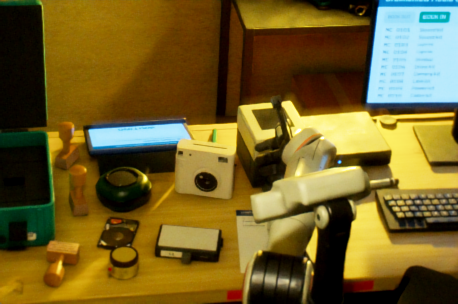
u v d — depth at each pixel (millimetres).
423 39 2410
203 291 2052
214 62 3948
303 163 1841
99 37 3830
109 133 2478
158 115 4014
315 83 3833
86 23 3797
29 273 2073
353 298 2658
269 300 1531
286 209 1455
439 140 2552
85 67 3876
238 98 4034
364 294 2657
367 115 2587
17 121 2345
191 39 3890
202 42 3903
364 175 1438
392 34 2397
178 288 2050
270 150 2325
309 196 1403
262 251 1582
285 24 3354
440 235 2233
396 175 2430
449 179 2423
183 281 2069
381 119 2638
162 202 2302
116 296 2026
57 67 3858
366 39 4003
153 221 2239
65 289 2035
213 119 4059
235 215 2269
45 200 2178
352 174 1433
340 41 3990
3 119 2338
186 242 2135
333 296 1466
